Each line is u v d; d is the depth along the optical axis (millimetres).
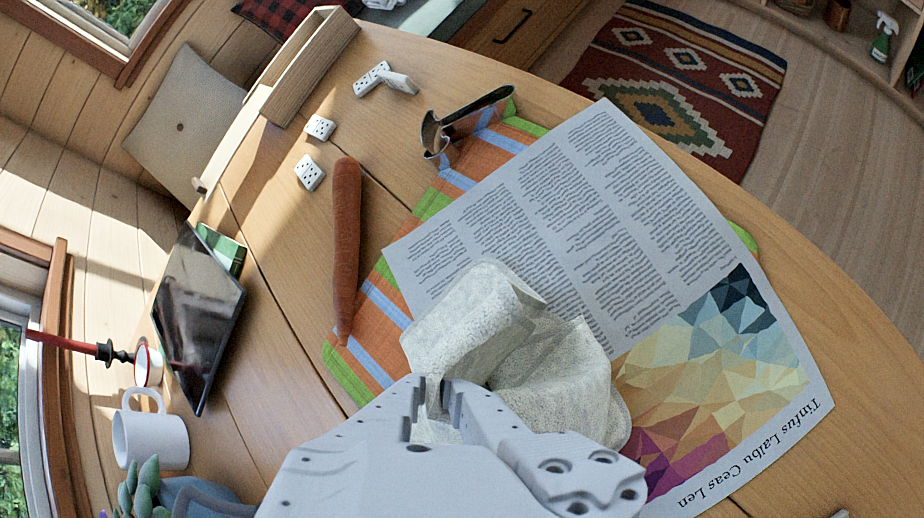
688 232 203
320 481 56
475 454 60
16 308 432
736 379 165
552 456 59
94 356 432
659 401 183
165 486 248
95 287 598
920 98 367
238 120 448
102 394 439
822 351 139
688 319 189
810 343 145
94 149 886
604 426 168
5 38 425
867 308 124
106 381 466
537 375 213
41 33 522
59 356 393
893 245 480
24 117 620
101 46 721
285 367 332
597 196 239
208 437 366
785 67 758
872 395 106
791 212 698
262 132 490
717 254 190
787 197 712
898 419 85
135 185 1049
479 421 94
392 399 104
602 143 248
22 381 362
